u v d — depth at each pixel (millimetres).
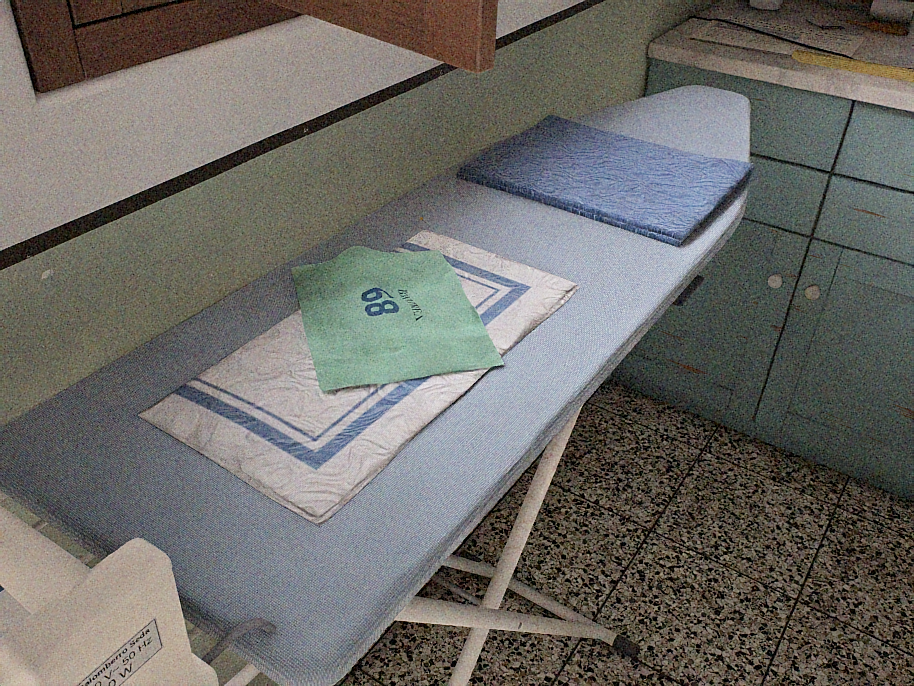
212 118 832
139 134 768
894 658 1591
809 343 1831
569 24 1389
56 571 416
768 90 1631
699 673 1551
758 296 1854
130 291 823
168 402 720
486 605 1063
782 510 1884
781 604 1680
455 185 1091
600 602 1668
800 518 1866
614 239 987
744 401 1992
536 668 1547
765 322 1865
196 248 874
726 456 2019
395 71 1048
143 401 723
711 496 1911
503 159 1134
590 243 977
